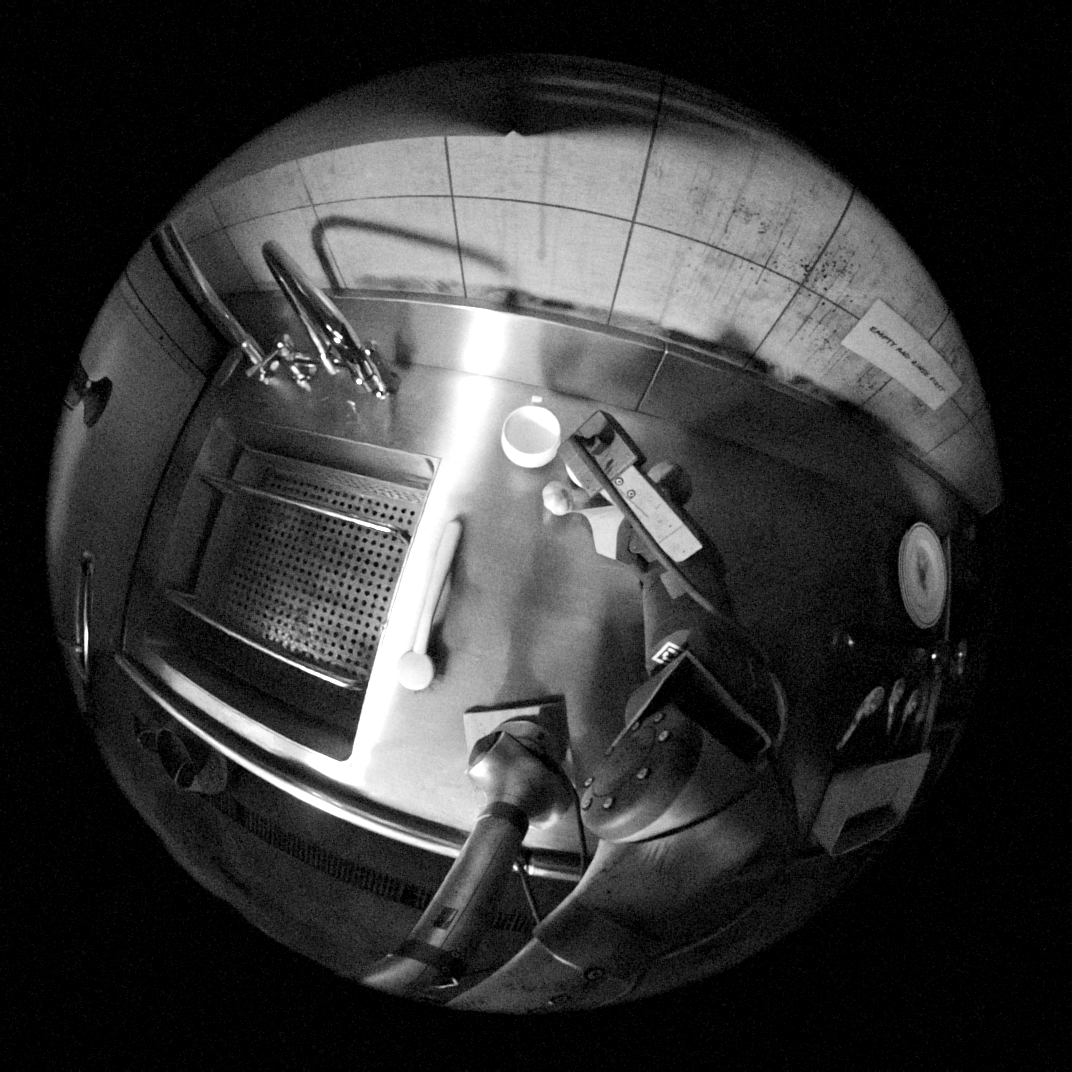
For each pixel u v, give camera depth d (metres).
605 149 0.257
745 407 0.542
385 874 1.135
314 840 1.157
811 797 0.477
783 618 0.561
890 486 0.556
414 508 0.811
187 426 0.641
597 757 0.510
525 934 1.066
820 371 0.434
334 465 0.776
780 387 0.485
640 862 0.114
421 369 0.664
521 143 0.268
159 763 1.162
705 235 0.323
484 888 0.214
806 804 0.474
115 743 1.128
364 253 0.450
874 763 0.450
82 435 0.343
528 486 0.609
